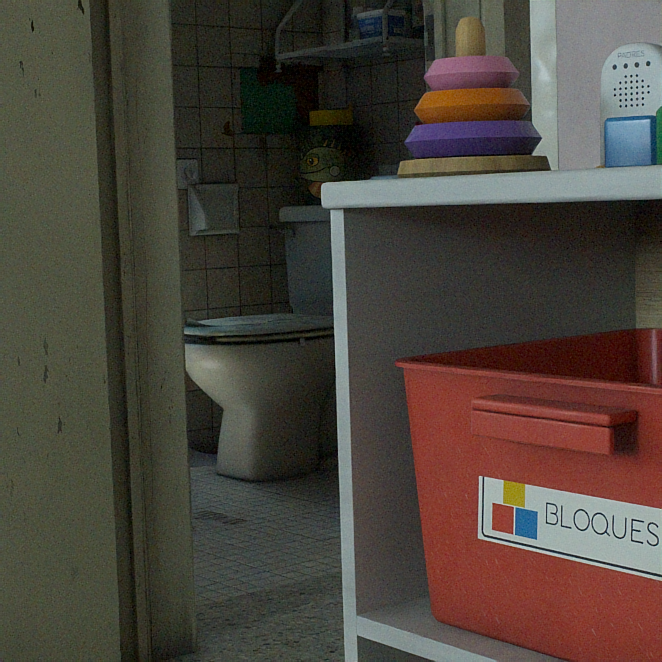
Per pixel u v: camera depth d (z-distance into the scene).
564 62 1.332
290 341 3.521
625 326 1.266
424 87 3.869
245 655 2.195
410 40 3.661
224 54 3.962
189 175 3.879
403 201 0.982
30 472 1.967
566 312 1.214
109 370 2.093
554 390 0.920
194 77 3.902
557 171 0.871
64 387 1.997
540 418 0.896
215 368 3.503
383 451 1.087
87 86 1.998
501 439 0.924
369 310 1.071
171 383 2.164
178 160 3.875
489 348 1.104
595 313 1.239
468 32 1.031
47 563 1.992
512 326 1.172
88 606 2.041
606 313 1.248
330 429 3.755
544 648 0.962
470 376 0.980
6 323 1.931
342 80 4.139
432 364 1.004
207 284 3.966
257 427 3.588
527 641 0.974
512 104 1.012
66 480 2.006
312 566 2.727
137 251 2.113
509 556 0.976
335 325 1.068
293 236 3.978
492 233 1.151
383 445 1.087
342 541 1.083
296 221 3.955
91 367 2.025
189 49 3.887
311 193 3.976
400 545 1.104
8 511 1.948
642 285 1.266
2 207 1.919
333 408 3.756
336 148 3.942
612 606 0.908
